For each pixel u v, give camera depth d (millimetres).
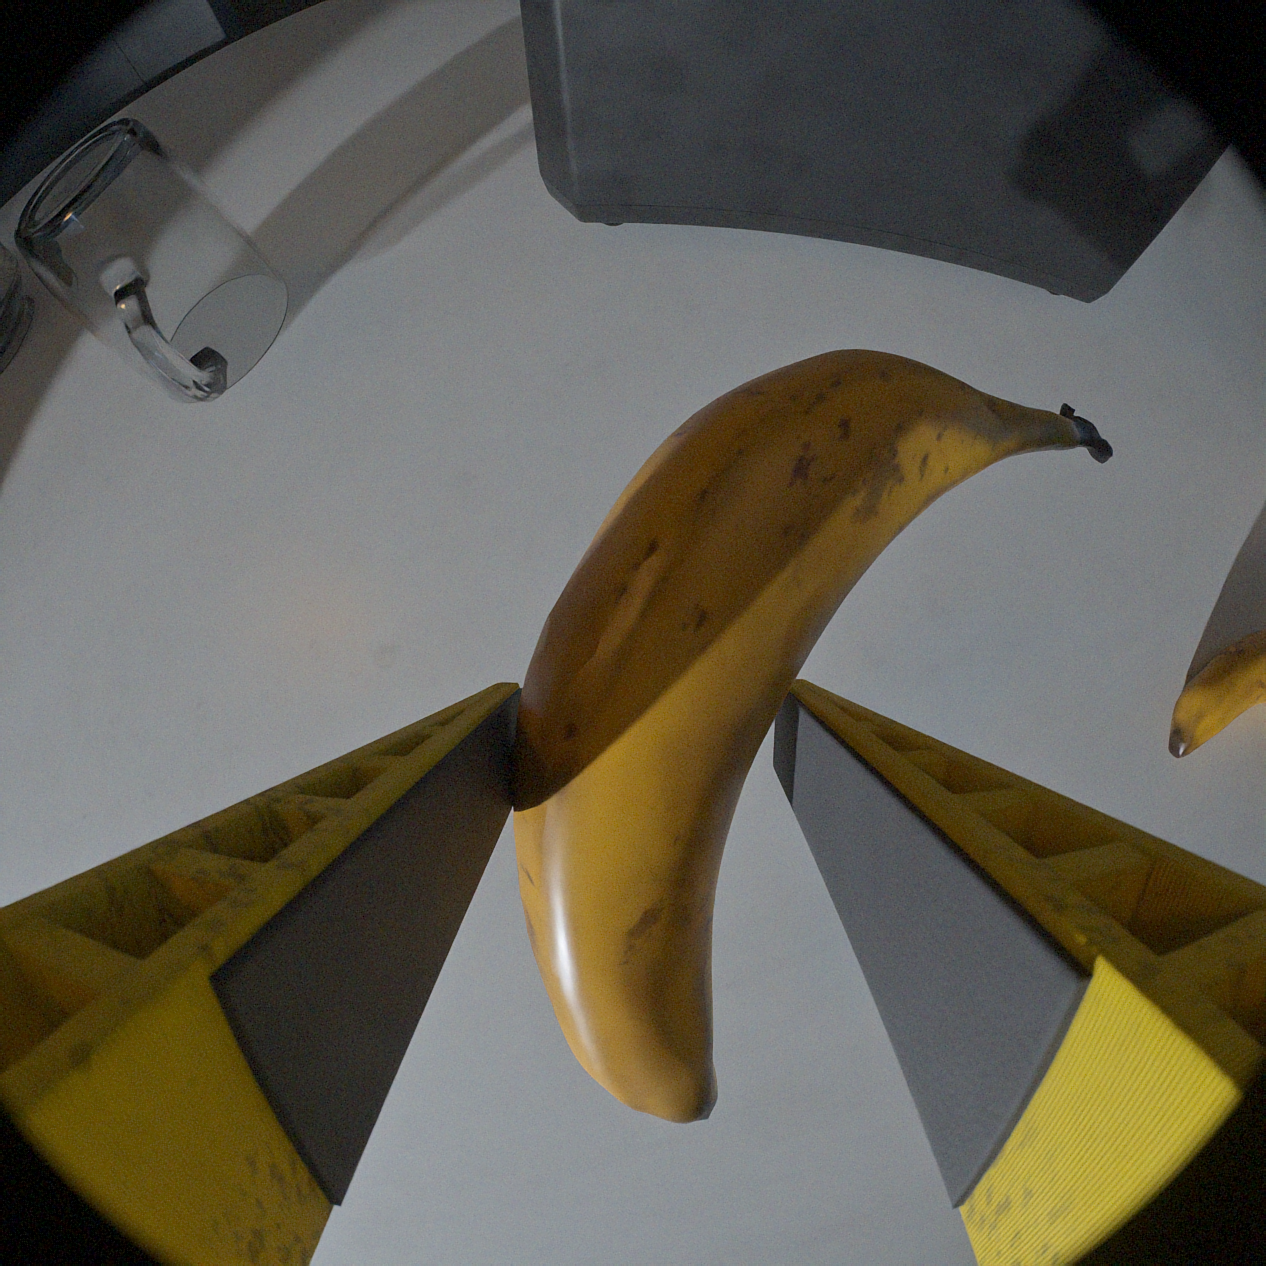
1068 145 127
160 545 212
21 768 199
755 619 72
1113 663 193
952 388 78
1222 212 241
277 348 225
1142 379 213
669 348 217
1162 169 115
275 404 220
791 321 218
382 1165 171
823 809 67
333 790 51
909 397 74
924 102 133
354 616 205
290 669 203
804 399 73
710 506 71
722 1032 179
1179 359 215
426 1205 167
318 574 208
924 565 202
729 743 75
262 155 251
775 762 96
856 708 74
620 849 74
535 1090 177
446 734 66
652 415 213
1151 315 219
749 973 182
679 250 225
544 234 228
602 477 210
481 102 248
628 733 72
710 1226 163
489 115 245
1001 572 200
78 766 199
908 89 129
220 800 196
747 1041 178
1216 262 229
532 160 237
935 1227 155
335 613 205
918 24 103
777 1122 172
